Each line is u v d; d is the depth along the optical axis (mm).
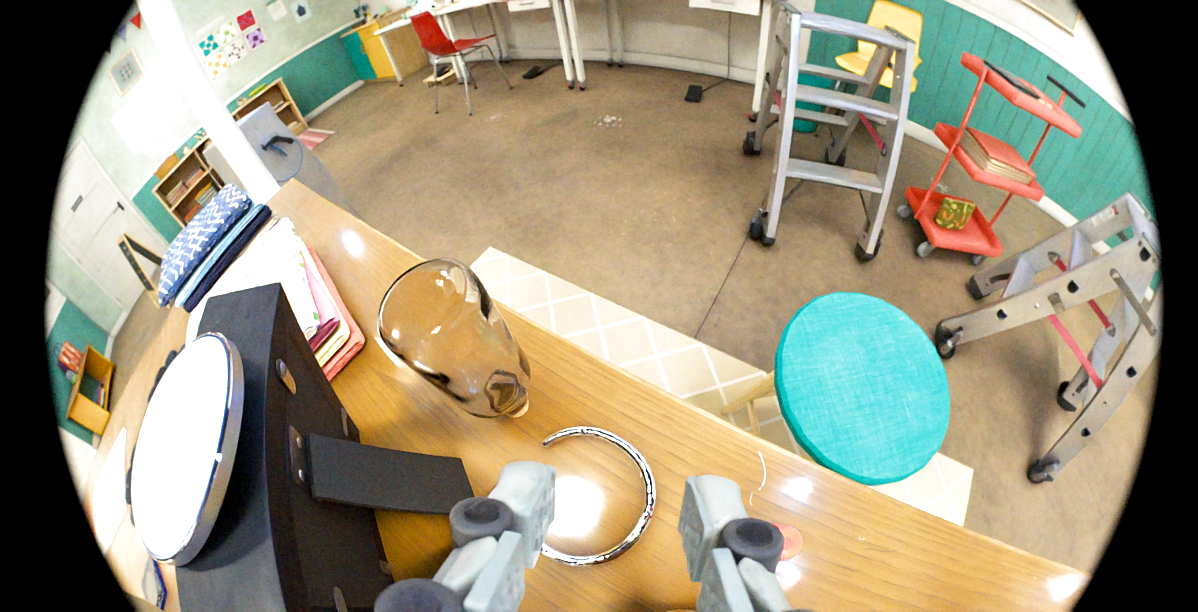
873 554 117
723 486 76
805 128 1654
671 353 1024
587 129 1861
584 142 1775
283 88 2847
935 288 1022
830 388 433
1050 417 618
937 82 1296
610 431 176
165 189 2071
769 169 1495
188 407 52
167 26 322
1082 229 442
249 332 85
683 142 1681
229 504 50
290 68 2933
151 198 1927
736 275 1165
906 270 1087
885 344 455
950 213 999
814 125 1636
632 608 124
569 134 1850
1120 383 252
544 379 197
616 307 1140
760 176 1468
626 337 1073
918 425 374
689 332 1062
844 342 469
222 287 212
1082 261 402
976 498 594
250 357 80
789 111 912
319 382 133
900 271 1088
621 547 137
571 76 2187
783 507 142
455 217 1535
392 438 183
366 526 132
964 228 1047
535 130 1935
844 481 142
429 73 3345
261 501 55
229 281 214
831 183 1017
